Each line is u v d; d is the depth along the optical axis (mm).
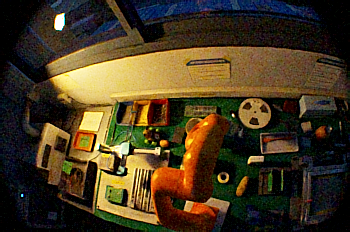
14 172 1377
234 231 702
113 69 863
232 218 731
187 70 821
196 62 757
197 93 945
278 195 706
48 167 997
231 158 847
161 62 787
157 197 472
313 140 742
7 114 1318
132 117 1033
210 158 388
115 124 1109
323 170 609
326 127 645
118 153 1013
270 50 601
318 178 618
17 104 1466
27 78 828
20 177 1461
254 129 868
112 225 1602
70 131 1281
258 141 838
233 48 642
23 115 959
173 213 552
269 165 777
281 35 542
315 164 681
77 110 1348
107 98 1180
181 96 995
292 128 805
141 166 943
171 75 874
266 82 801
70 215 1766
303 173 651
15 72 747
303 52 548
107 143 1080
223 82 870
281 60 635
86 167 1003
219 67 765
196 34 645
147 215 829
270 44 574
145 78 921
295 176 699
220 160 858
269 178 718
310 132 763
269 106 889
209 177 394
